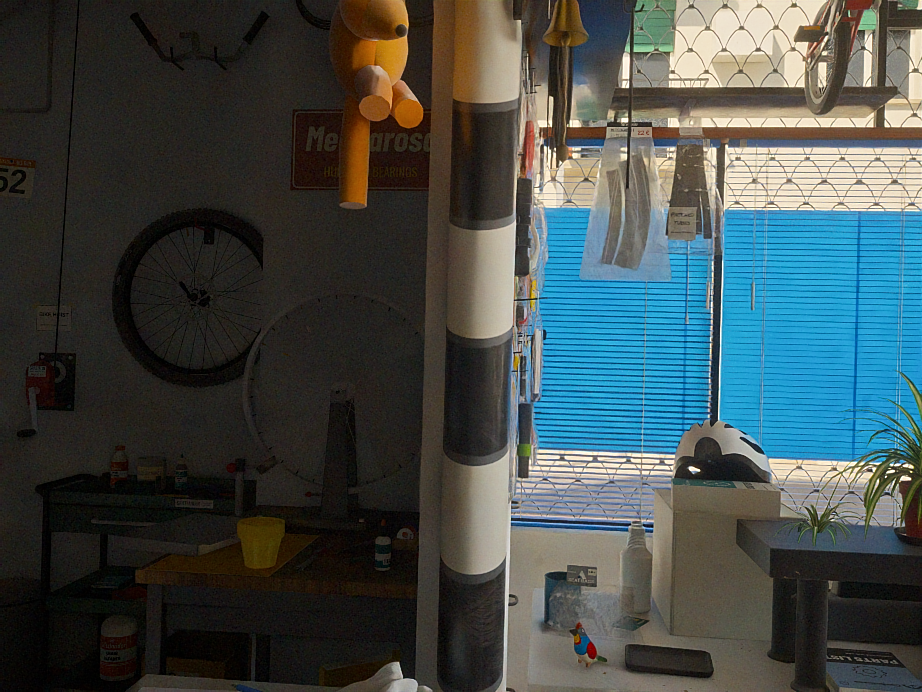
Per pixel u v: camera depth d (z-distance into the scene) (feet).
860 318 10.391
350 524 7.582
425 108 8.616
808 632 4.846
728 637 5.738
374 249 8.660
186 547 6.475
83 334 11.083
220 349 10.892
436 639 5.071
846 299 10.409
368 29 4.404
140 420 10.995
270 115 8.782
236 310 10.873
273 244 8.770
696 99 9.530
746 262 10.534
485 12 4.777
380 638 6.036
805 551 4.762
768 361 10.499
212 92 10.926
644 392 10.486
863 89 9.219
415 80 8.629
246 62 10.882
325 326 8.707
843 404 10.404
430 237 5.091
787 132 10.168
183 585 6.053
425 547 5.081
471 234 4.782
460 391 4.795
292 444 8.734
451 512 4.816
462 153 4.819
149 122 11.010
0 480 11.187
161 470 10.468
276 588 5.981
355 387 8.034
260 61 10.863
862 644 5.713
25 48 11.193
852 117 10.062
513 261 4.901
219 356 10.892
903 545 4.946
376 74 4.468
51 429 11.119
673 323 10.439
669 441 10.404
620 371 10.683
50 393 10.713
